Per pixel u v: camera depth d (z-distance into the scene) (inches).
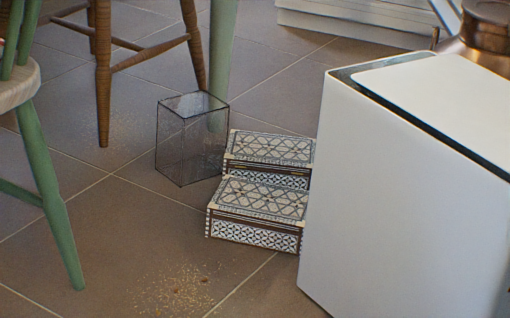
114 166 80.47
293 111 93.20
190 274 67.45
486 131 50.98
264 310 64.40
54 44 103.97
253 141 80.20
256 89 97.19
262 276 67.97
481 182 48.83
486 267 49.93
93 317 62.03
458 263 51.78
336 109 57.91
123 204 75.12
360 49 110.05
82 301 63.46
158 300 64.38
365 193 57.46
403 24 107.34
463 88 56.12
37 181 59.47
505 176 47.75
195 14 89.67
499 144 49.67
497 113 53.30
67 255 62.64
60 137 84.36
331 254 62.01
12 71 54.67
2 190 62.79
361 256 59.29
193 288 65.98
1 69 53.01
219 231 71.28
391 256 56.73
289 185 78.22
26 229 70.65
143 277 66.61
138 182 78.42
